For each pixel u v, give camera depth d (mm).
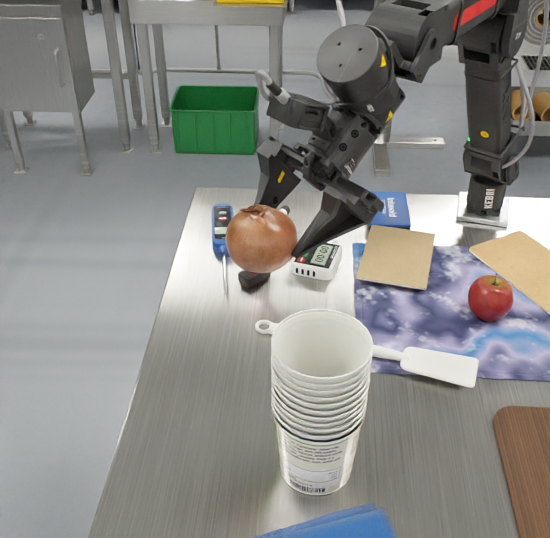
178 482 790
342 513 739
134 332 2309
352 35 675
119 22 4849
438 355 928
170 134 3465
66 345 2263
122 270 2580
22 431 1982
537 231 1183
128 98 3818
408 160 3228
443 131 3461
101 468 1879
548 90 3315
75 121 3004
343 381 663
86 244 2715
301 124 674
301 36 4584
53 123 3578
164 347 966
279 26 3200
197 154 3295
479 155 1117
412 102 3739
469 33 926
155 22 2932
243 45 4460
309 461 734
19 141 3111
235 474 798
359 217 718
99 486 1833
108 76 3379
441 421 857
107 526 747
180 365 938
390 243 1134
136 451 825
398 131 3466
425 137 3411
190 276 1093
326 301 1041
